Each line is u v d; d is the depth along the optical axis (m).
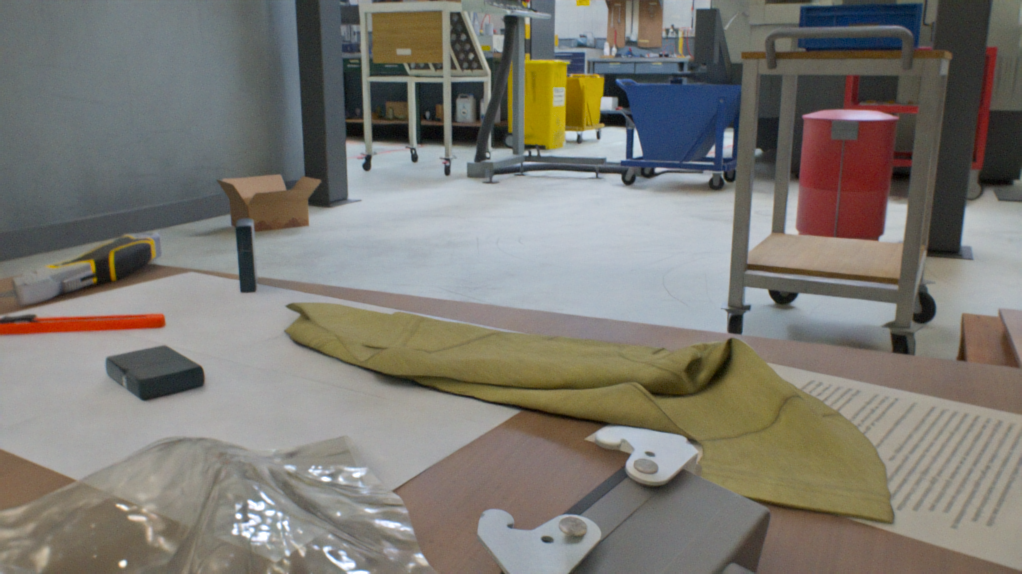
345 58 9.098
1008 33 5.746
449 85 6.304
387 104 9.499
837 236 3.721
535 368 0.489
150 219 4.282
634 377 0.480
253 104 4.867
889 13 2.282
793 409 0.435
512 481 0.392
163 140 4.322
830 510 0.362
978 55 3.538
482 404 0.481
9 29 3.549
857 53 2.174
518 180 6.200
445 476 0.397
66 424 0.453
